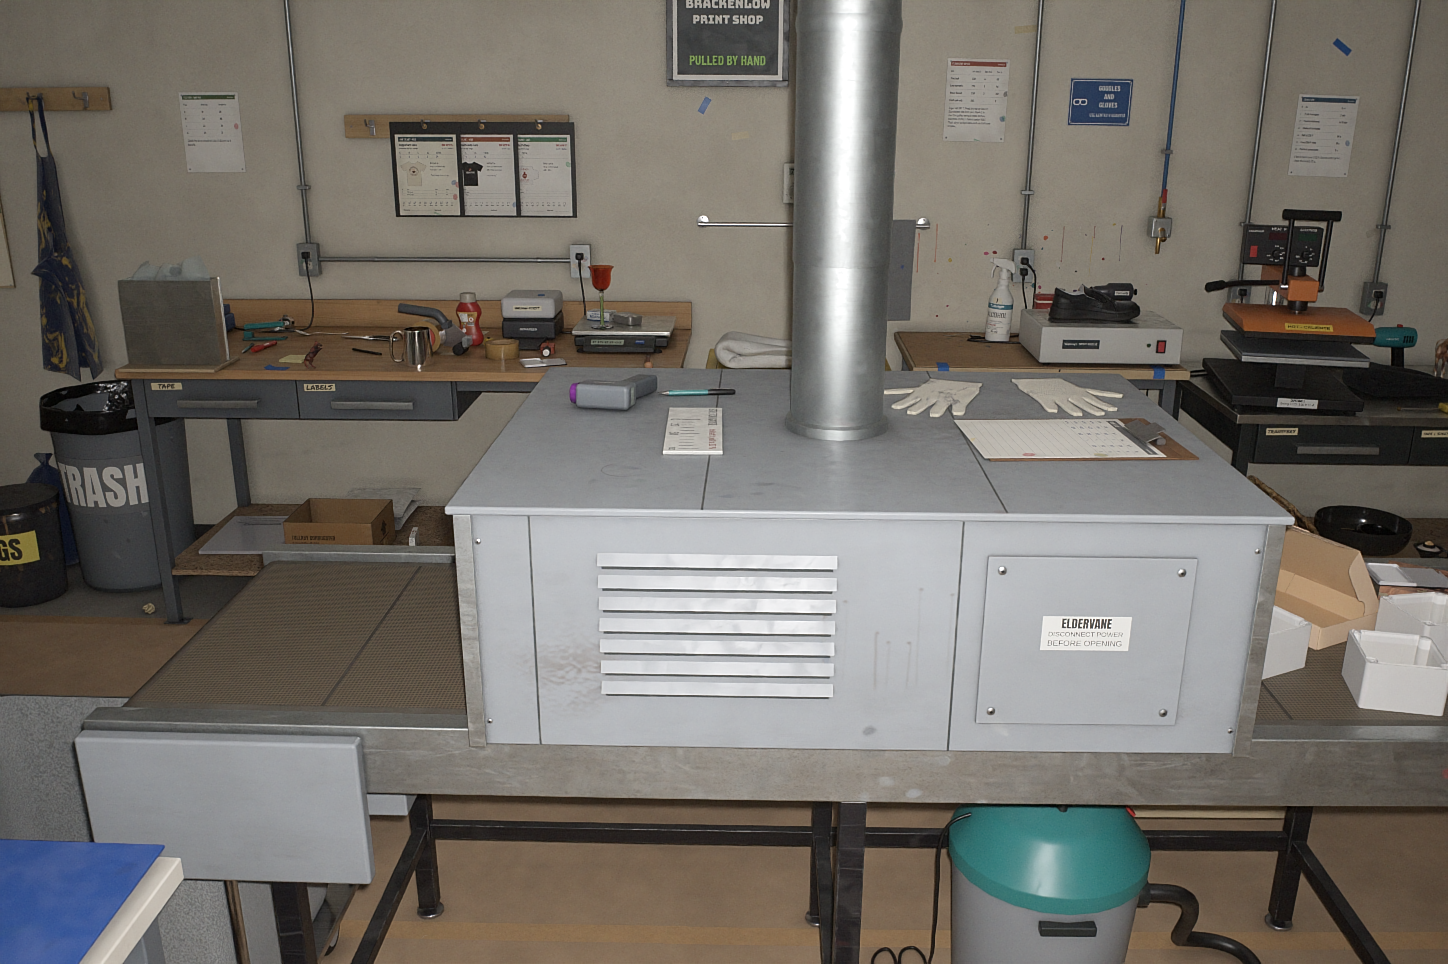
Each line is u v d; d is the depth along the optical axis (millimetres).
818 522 1612
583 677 1691
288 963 1911
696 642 1669
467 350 4093
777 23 4176
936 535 1615
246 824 1789
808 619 1657
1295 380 3907
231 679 1933
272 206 4411
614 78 4251
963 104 4254
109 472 4234
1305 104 4229
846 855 1826
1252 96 4227
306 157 4354
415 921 2687
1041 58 4202
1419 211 4337
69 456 4226
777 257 4437
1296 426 3817
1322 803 1782
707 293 4483
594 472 1751
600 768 1785
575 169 4306
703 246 4429
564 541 1627
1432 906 2744
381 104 4292
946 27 4177
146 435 3946
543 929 2667
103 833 1800
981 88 4236
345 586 2296
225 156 4355
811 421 1930
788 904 2758
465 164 4298
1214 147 4284
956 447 1884
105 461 4217
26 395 4653
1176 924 2469
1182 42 4176
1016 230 4389
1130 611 1639
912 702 1693
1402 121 4219
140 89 4288
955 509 1609
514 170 4302
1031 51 4196
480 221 4415
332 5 4190
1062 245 4402
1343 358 3712
